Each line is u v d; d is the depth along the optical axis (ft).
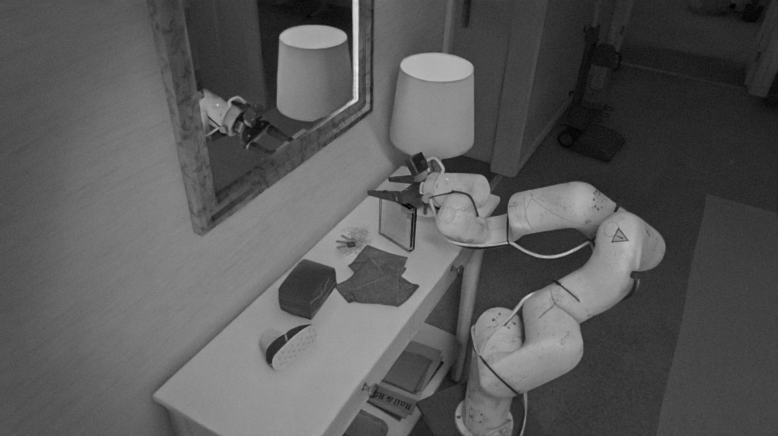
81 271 3.084
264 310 4.396
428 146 4.722
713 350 7.665
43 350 3.032
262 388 3.840
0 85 2.432
